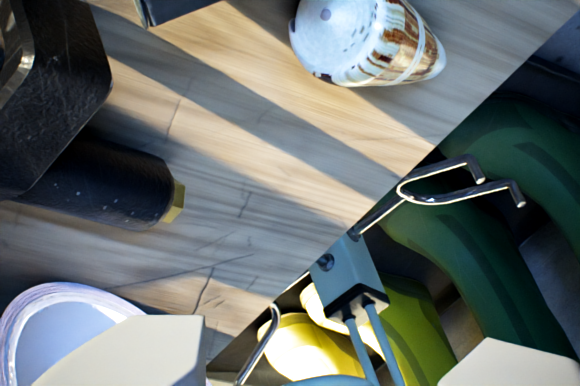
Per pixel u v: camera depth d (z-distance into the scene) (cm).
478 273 186.0
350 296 148.8
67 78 36.0
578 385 22.2
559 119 184.5
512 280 187.3
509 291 185.3
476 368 22.4
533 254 206.3
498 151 178.2
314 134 46.0
